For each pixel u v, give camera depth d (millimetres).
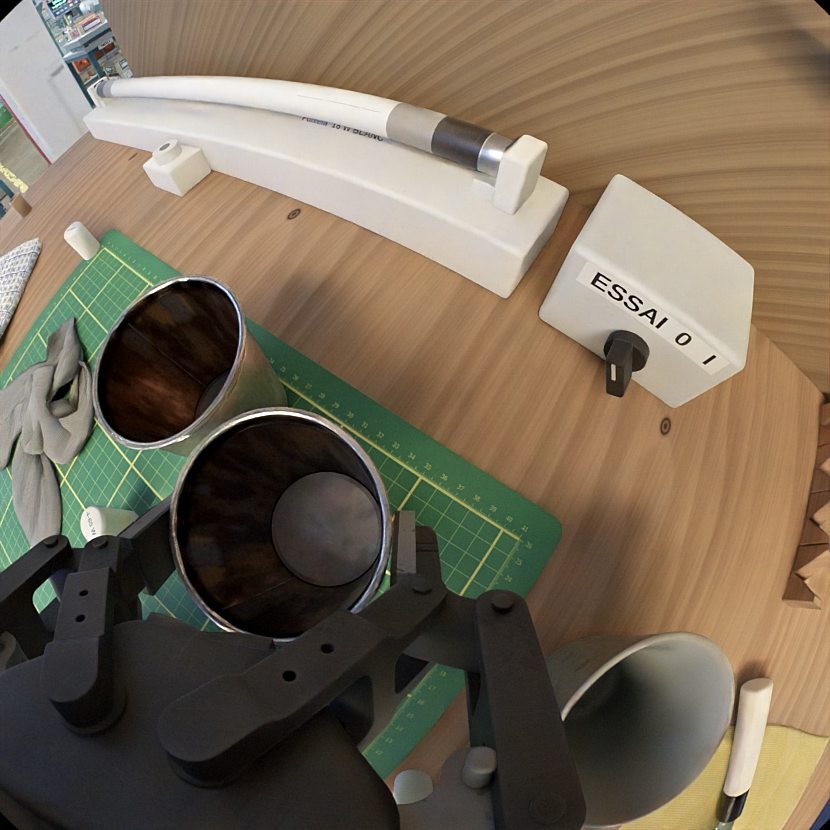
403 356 216
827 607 161
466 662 78
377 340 219
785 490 191
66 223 269
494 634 69
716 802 120
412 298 228
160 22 228
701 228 169
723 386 214
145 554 93
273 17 206
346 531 183
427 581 84
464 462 195
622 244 160
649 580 178
